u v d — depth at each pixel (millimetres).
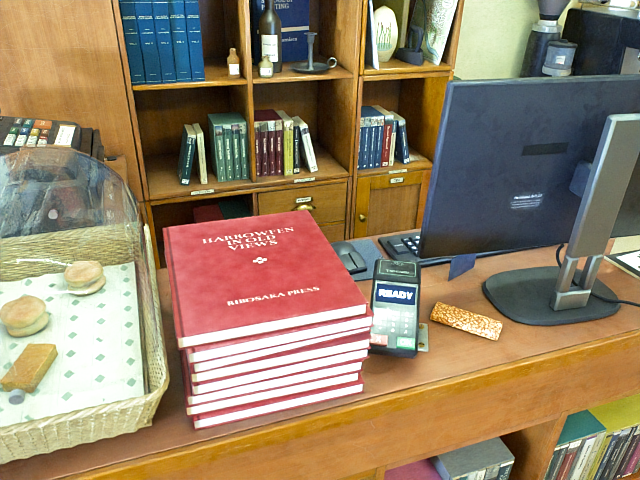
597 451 1156
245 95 1678
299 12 1800
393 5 1861
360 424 804
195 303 686
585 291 937
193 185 1763
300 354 708
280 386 728
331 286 726
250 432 714
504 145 810
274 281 733
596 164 808
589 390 984
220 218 1882
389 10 1757
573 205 912
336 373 751
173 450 686
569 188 886
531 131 807
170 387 781
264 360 694
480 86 764
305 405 755
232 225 871
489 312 956
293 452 783
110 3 1392
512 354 860
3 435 614
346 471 852
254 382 706
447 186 843
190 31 1508
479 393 869
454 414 875
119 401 644
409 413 832
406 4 1839
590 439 1116
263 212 1859
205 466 734
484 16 2183
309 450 793
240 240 829
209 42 1860
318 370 733
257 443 722
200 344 645
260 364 695
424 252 921
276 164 1831
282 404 744
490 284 1015
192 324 649
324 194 1906
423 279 1044
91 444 691
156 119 1929
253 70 1728
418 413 840
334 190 1912
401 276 869
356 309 699
